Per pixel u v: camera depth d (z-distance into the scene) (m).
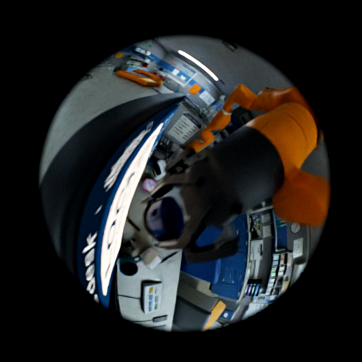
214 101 3.641
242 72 0.534
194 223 0.074
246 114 2.009
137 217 0.363
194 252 0.070
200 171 0.094
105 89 0.068
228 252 0.050
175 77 2.484
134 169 0.113
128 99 0.118
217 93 3.124
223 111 0.289
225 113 0.290
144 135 0.075
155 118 0.074
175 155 0.617
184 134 0.693
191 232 0.072
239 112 2.054
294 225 0.635
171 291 0.251
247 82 0.750
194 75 2.308
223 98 2.725
